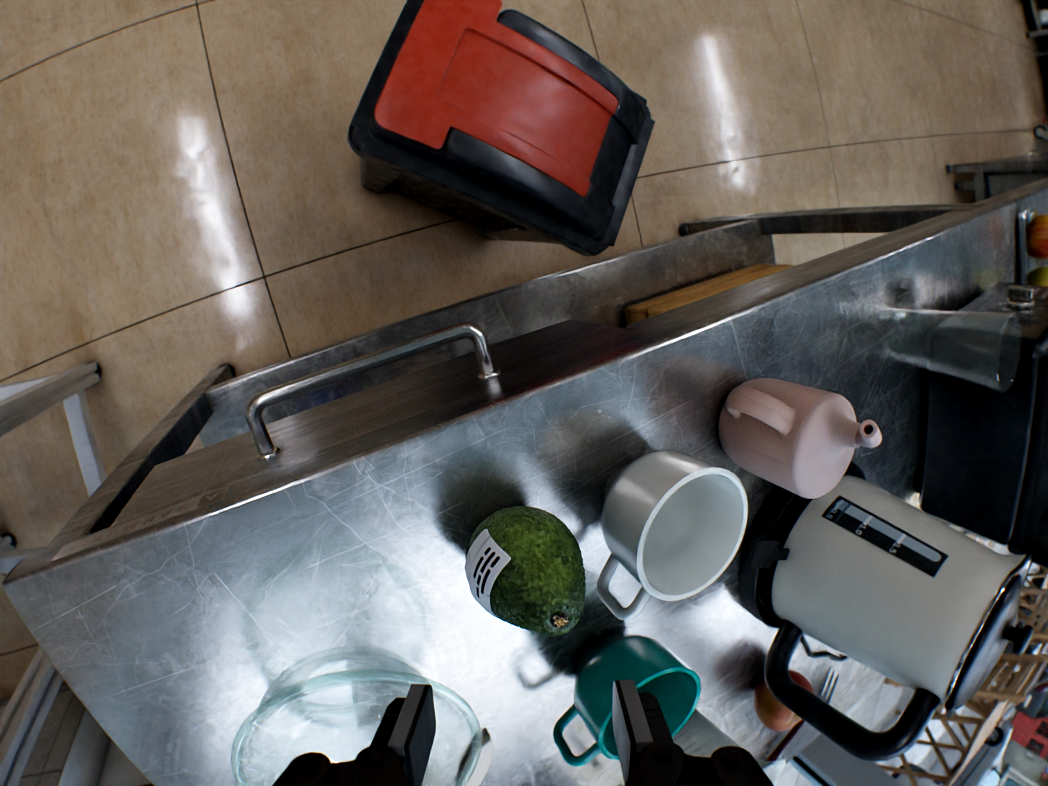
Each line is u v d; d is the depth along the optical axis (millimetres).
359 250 1073
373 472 300
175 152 896
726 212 1392
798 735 581
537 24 613
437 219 1118
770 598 416
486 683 360
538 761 399
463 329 391
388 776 115
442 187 694
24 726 405
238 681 292
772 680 377
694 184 1336
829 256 521
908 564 312
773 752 553
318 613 303
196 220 940
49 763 705
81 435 809
